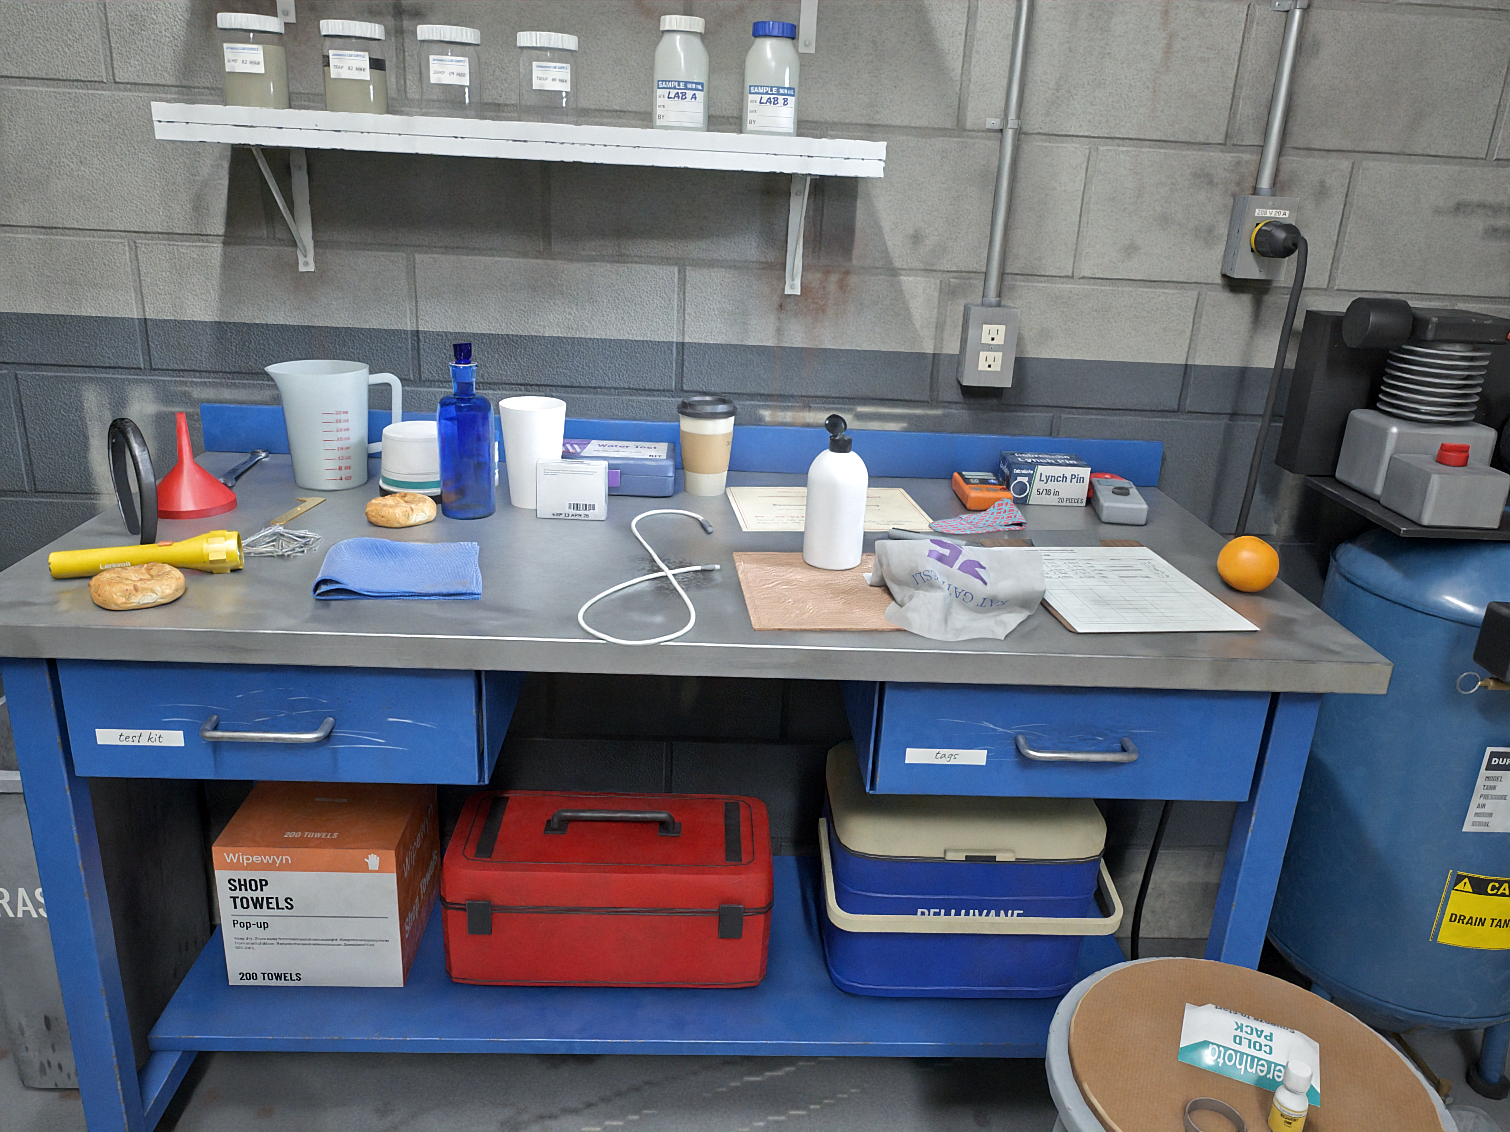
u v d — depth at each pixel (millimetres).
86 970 1322
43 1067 1686
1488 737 1533
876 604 1292
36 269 1690
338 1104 1714
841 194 1703
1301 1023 1104
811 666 1187
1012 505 1651
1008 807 1632
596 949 1647
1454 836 1587
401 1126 1681
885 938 1643
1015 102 1645
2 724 1680
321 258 1702
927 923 1566
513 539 1453
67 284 1699
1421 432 1585
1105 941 1847
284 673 1197
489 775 1273
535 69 1459
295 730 1219
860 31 1629
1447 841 1593
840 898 1644
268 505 1534
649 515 1578
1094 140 1693
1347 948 1713
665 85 1479
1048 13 1632
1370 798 1645
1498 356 1696
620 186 1686
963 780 1275
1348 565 1673
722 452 1662
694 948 1654
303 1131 1664
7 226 1668
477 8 1599
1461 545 1554
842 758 1747
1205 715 1260
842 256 1734
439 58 1440
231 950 1631
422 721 1222
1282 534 1917
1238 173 1717
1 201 1657
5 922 1590
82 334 1724
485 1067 1797
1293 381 1752
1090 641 1231
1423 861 1614
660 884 1615
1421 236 1761
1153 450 1839
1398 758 1605
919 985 1676
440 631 1168
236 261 1698
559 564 1374
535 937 1635
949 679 1199
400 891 1625
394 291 1723
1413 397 1588
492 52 1618
